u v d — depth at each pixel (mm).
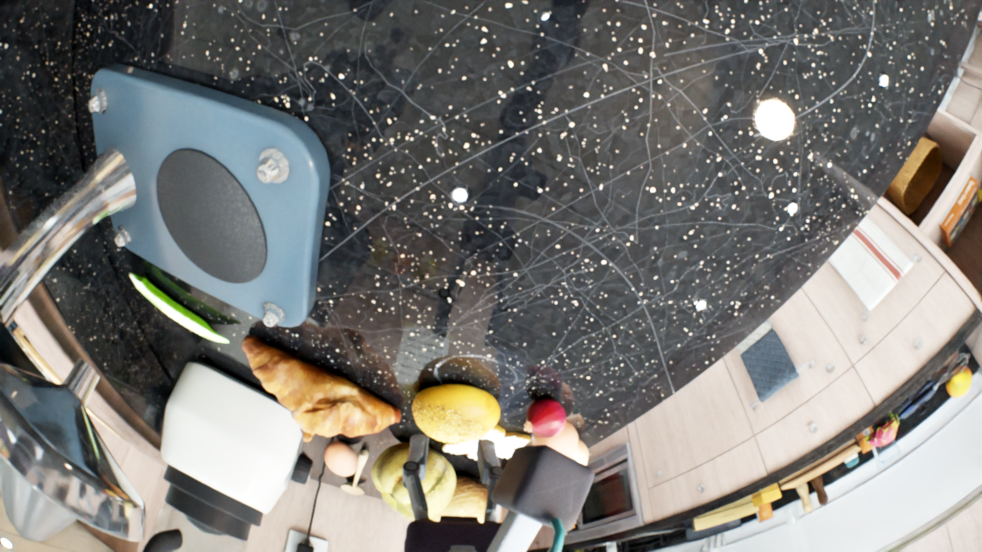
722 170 149
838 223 165
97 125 88
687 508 1092
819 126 127
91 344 156
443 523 138
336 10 101
